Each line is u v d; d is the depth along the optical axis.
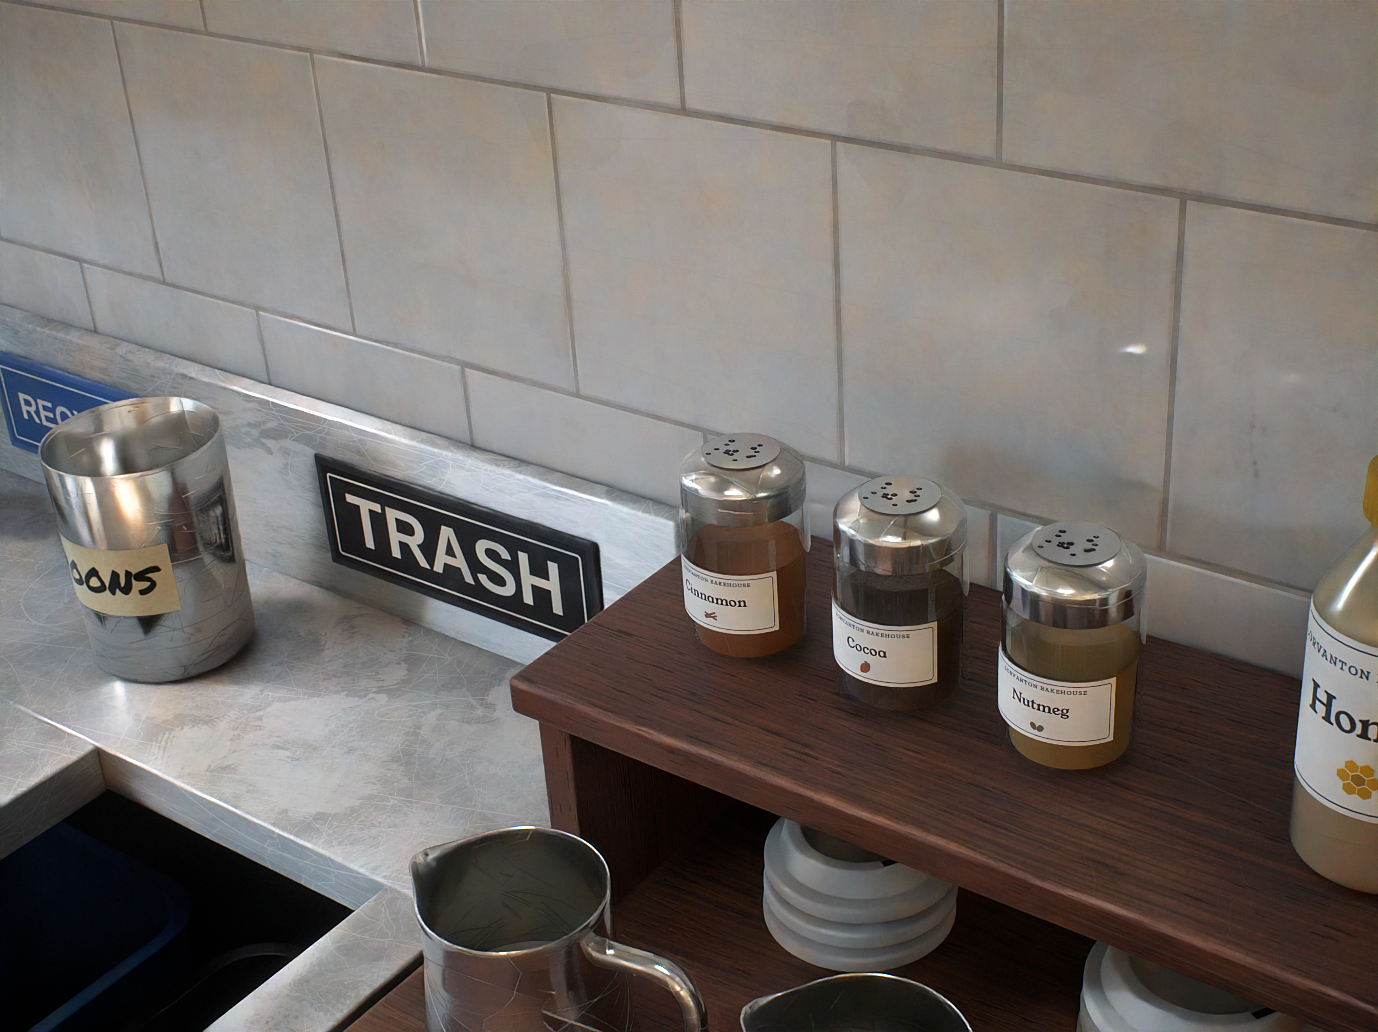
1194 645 0.834
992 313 0.824
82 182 1.171
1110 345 0.796
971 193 0.805
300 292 1.092
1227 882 0.700
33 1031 1.156
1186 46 0.723
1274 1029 0.755
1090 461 0.826
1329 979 0.655
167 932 1.225
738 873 0.922
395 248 1.030
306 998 0.868
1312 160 0.713
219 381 1.149
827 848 0.871
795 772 0.773
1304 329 0.743
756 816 0.958
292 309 1.103
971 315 0.830
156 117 1.103
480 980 0.705
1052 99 0.765
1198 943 0.676
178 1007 1.174
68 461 1.097
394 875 0.937
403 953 0.889
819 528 0.934
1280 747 0.766
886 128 0.816
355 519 1.118
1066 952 0.861
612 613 0.884
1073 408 0.820
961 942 0.871
